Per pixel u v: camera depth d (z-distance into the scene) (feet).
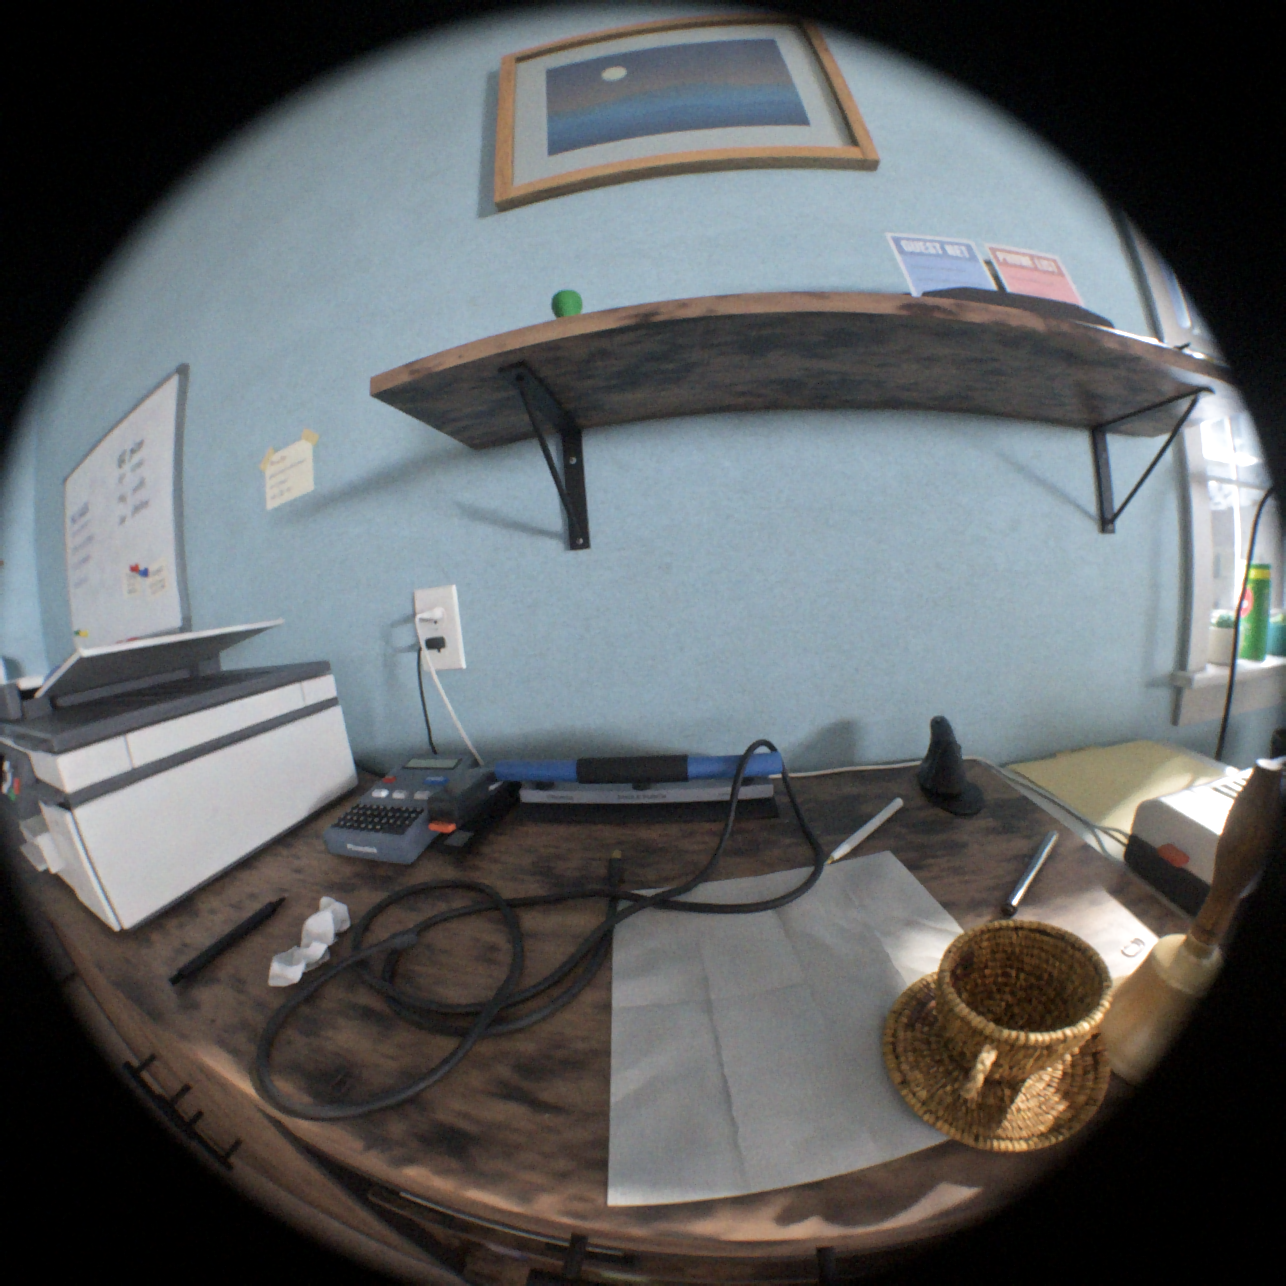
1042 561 1.446
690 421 1.602
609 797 1.532
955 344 0.908
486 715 1.941
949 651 1.586
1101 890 0.688
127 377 2.069
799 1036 0.599
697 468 1.631
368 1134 0.416
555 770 1.373
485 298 1.617
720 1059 0.582
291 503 1.941
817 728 1.727
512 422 1.493
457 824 1.334
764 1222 0.304
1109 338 0.693
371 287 1.675
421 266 1.623
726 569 1.681
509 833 1.451
